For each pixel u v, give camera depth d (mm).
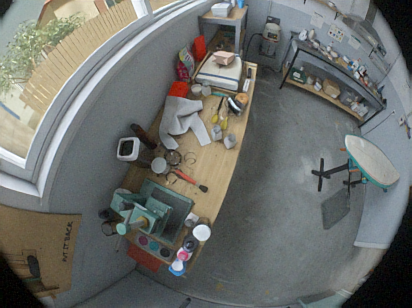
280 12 1088
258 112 1733
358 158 479
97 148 458
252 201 1280
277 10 1085
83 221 405
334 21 614
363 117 1153
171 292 818
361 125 1166
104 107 441
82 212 403
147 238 517
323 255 677
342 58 933
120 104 517
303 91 1788
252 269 906
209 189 595
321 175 1164
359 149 497
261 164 1437
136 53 486
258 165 1439
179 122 720
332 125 1437
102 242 531
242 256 1015
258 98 1833
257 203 1260
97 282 411
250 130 1639
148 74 617
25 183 178
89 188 442
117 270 689
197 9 752
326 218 885
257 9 1230
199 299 770
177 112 768
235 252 1053
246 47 1966
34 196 185
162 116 802
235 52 1010
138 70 542
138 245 492
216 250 1098
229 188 1386
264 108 1747
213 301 737
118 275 703
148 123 765
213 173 624
